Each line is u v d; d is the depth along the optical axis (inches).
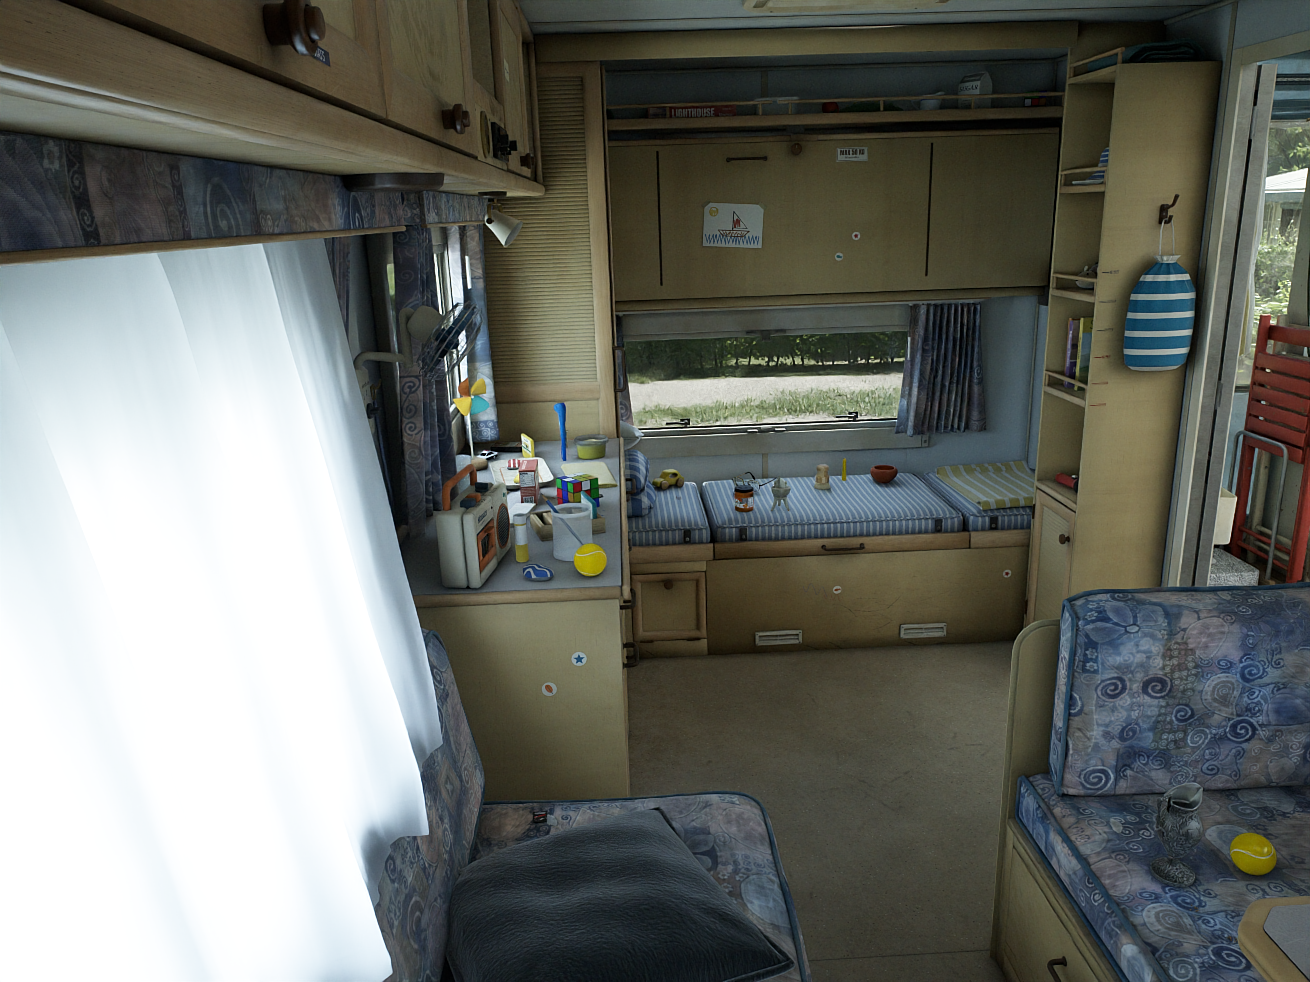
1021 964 72.08
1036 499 125.72
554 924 49.71
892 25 108.03
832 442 151.70
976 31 108.55
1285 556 149.92
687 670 127.73
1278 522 144.23
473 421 110.72
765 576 129.04
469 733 65.71
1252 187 102.67
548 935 48.92
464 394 102.49
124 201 25.02
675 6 94.80
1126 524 114.99
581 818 66.13
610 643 72.49
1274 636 65.33
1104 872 61.50
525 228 113.10
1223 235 103.14
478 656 72.30
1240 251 104.54
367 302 77.26
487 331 108.78
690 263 137.27
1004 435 153.84
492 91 73.75
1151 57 101.78
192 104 18.57
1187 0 100.12
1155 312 105.14
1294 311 148.08
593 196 112.08
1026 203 137.07
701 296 138.61
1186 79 101.53
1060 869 65.12
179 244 27.90
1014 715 71.48
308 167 37.95
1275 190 669.03
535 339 116.69
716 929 50.21
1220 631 65.13
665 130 135.12
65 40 14.12
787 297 140.75
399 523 83.42
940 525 129.06
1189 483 110.40
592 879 53.00
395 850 47.28
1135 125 102.57
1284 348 150.66
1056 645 69.92
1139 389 110.52
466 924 51.01
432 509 84.16
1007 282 140.00
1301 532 141.72
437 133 45.01
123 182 25.01
